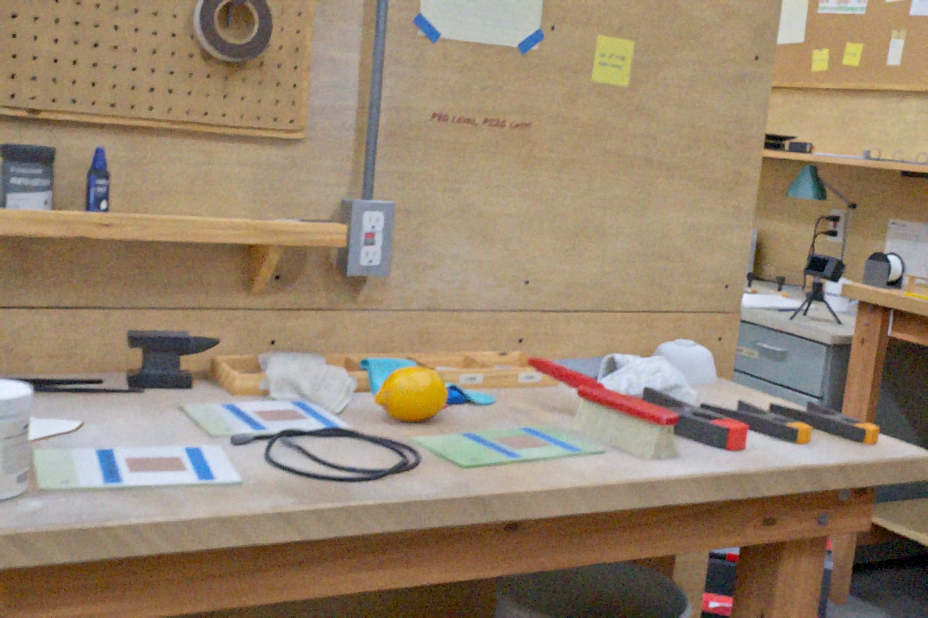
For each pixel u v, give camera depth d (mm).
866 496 1655
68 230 1495
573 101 1941
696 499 1425
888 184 3957
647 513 1464
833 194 4172
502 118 1883
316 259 1773
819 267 3450
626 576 1888
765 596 1679
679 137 2060
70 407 1449
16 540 1040
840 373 3326
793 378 3387
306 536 1178
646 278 2083
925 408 3530
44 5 1505
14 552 1041
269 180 1715
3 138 1531
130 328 1657
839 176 4148
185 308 1698
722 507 1524
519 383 1800
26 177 1482
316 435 1415
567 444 1480
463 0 1811
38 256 1579
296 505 1172
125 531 1087
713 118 2089
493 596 2050
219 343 1724
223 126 1651
